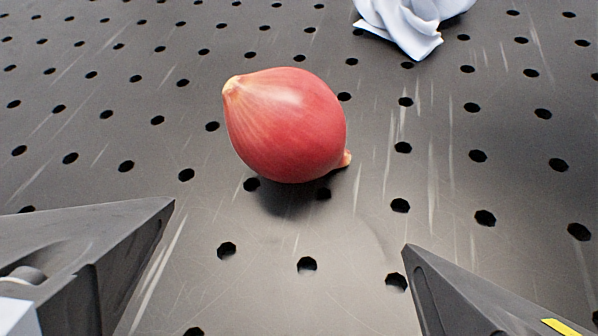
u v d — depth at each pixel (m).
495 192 0.207
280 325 0.170
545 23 0.315
